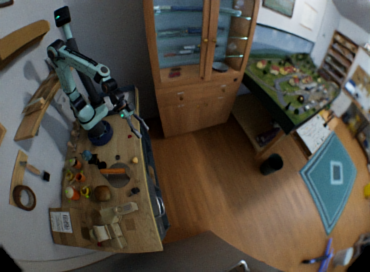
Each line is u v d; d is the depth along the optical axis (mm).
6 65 156
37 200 221
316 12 1033
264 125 1593
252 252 641
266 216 915
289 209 896
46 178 317
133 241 327
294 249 482
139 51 1130
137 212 428
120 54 1084
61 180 460
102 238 234
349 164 953
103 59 1051
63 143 594
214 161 1452
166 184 1262
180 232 893
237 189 1194
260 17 1124
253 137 1468
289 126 828
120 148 652
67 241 181
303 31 1347
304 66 1632
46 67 480
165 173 1351
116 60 1111
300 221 730
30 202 161
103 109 605
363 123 1069
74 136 679
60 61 300
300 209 845
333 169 1045
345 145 1272
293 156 1388
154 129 1777
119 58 1108
